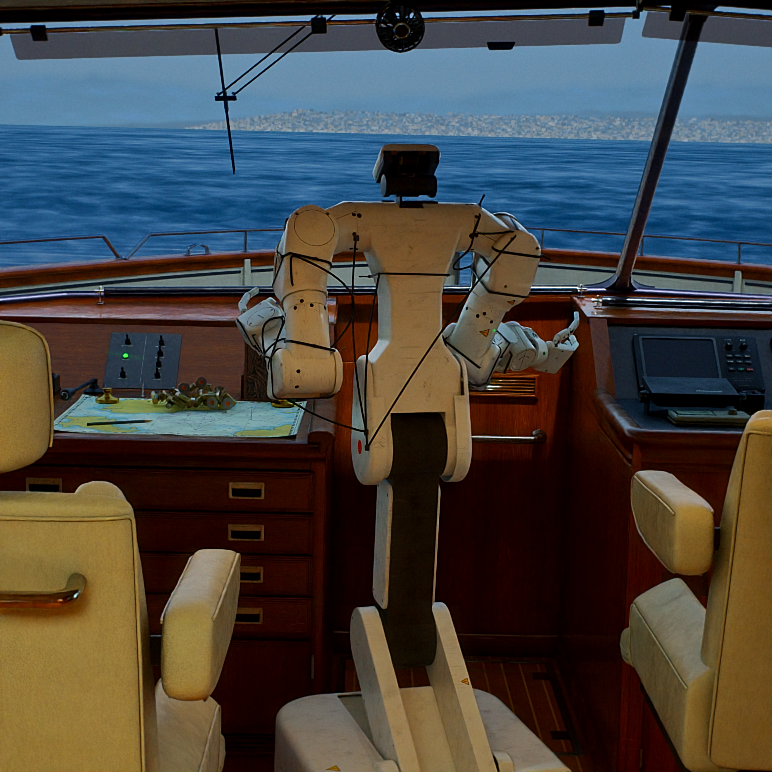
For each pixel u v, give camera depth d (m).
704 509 2.694
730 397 4.044
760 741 2.758
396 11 3.752
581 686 4.475
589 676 4.328
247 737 3.793
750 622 2.675
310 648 3.772
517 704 4.564
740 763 2.776
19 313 4.658
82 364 4.423
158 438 3.700
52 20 3.732
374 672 3.235
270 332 3.326
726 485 3.734
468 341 3.401
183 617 2.030
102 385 4.377
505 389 4.847
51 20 3.732
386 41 3.641
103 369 4.413
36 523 1.886
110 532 1.897
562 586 4.909
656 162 4.307
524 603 4.967
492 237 3.270
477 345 3.399
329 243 3.123
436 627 3.338
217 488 3.698
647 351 4.410
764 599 2.658
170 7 3.716
